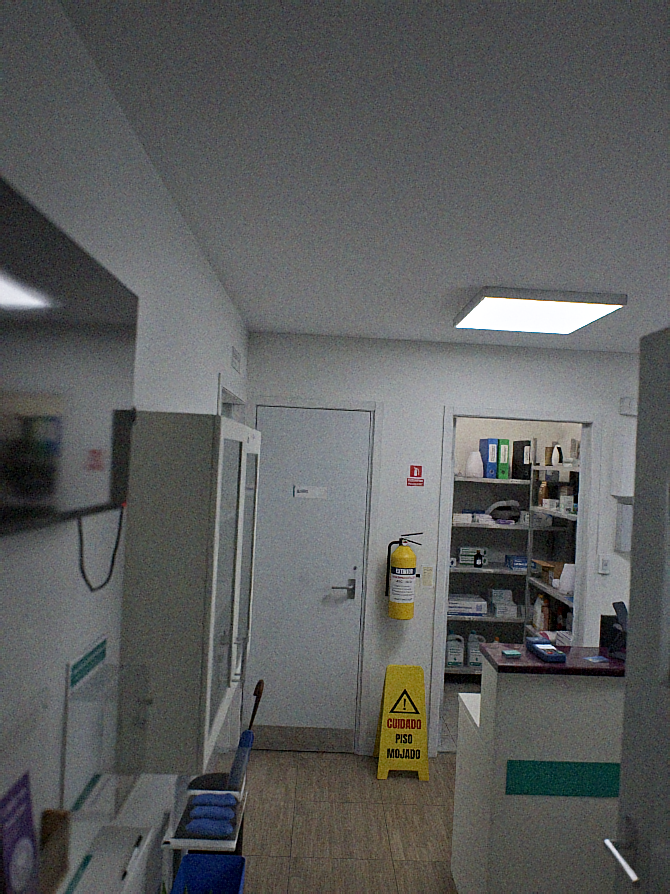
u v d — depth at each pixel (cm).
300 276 251.8
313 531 368.4
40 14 95.3
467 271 234.3
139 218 150.5
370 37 106.7
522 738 213.6
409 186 164.4
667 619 117.2
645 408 127.8
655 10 96.5
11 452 77.3
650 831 117.2
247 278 258.3
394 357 371.2
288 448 368.7
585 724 214.2
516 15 99.5
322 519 368.6
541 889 212.9
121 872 128.5
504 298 252.7
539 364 373.4
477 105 125.5
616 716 214.5
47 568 108.9
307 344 370.0
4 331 74.1
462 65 113.0
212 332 253.5
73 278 93.3
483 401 372.2
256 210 185.8
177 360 196.6
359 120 133.4
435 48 108.7
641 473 128.1
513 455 519.9
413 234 199.1
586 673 211.0
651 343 126.6
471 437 532.7
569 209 173.5
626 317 290.6
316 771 344.1
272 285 267.2
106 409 110.6
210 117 135.0
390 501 369.8
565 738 214.0
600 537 372.8
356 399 370.2
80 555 110.7
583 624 371.4
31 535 102.2
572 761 213.8
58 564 113.5
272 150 148.5
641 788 121.3
